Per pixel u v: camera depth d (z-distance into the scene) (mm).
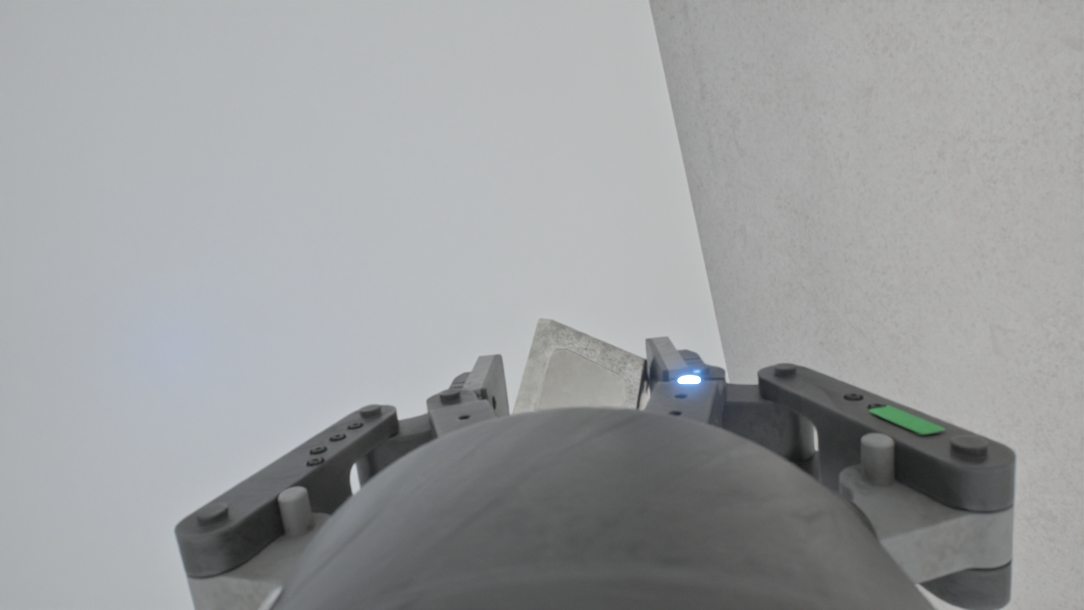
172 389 258
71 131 233
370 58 306
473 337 351
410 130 321
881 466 103
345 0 296
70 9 231
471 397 152
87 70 235
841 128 555
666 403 119
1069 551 550
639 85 427
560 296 390
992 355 536
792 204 617
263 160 277
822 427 123
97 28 236
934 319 560
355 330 307
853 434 114
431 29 326
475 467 54
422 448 65
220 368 270
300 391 292
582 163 397
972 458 94
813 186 594
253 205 275
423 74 324
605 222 412
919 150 516
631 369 180
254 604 101
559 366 185
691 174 690
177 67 254
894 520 94
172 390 258
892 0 488
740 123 624
